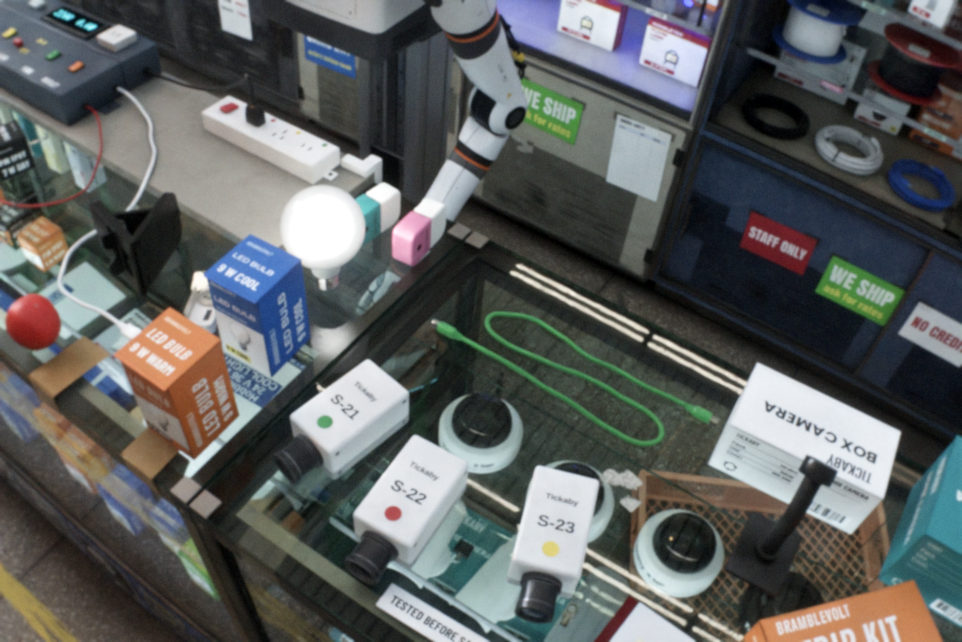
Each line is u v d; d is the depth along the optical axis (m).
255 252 0.810
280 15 1.316
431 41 1.470
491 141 1.446
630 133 2.006
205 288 0.911
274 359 0.847
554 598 0.694
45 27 1.172
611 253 2.298
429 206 0.991
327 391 0.793
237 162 1.066
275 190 1.034
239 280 0.782
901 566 0.739
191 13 2.669
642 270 2.274
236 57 2.688
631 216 2.174
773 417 0.800
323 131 2.727
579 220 2.286
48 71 1.086
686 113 1.908
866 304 1.973
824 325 2.089
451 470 0.750
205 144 1.086
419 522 0.710
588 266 2.415
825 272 1.986
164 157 1.059
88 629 1.537
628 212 2.171
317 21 1.271
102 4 2.956
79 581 1.602
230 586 0.872
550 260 2.415
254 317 0.791
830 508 0.794
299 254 0.859
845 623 0.689
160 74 1.195
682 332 2.279
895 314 1.923
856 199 1.790
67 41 1.145
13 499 1.703
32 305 0.805
